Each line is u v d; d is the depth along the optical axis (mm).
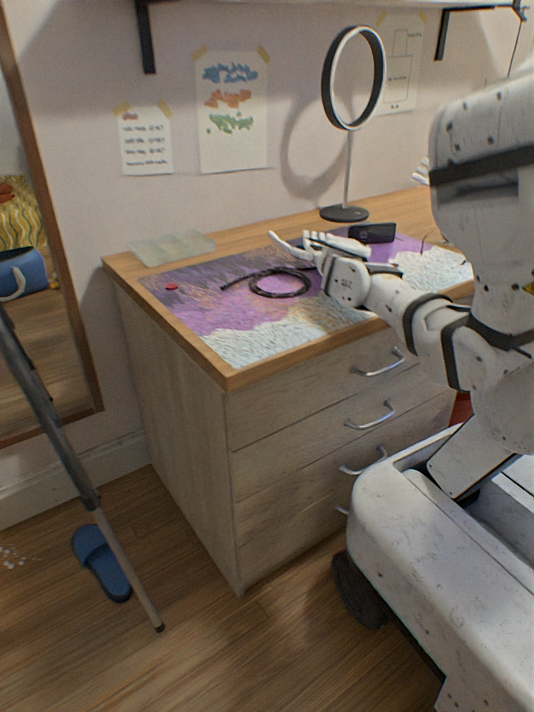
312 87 1356
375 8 1357
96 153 1116
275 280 1075
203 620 1188
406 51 1483
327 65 1185
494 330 585
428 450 1176
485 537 944
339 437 1119
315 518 1228
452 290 1039
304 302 983
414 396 1234
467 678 815
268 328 896
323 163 1497
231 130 1275
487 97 500
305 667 1096
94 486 1445
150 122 1152
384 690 1056
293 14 1232
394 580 934
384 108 1530
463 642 798
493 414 795
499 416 785
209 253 1216
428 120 1669
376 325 940
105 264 1190
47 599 1238
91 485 1425
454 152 534
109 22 1016
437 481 1050
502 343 586
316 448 1085
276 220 1437
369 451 1230
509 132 473
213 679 1078
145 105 1129
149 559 1330
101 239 1213
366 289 824
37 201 1080
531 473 1078
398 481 1063
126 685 1070
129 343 1336
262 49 1226
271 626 1174
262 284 1058
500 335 583
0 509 1382
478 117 501
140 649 1133
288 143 1394
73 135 1073
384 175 1668
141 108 1127
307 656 1116
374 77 1339
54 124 1043
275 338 865
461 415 1557
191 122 1208
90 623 1185
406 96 1561
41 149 1050
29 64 971
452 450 982
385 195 1653
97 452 1492
